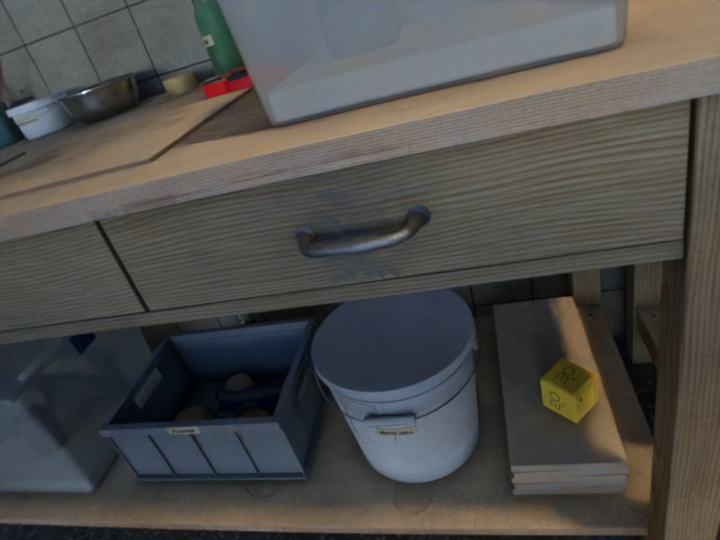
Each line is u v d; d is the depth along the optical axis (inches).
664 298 19.45
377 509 33.78
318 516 34.54
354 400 30.57
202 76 44.14
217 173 16.90
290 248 19.17
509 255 17.70
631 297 44.81
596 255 17.28
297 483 37.39
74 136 35.98
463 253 17.98
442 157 16.22
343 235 18.45
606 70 13.88
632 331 46.20
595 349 40.46
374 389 29.25
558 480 30.50
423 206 17.26
